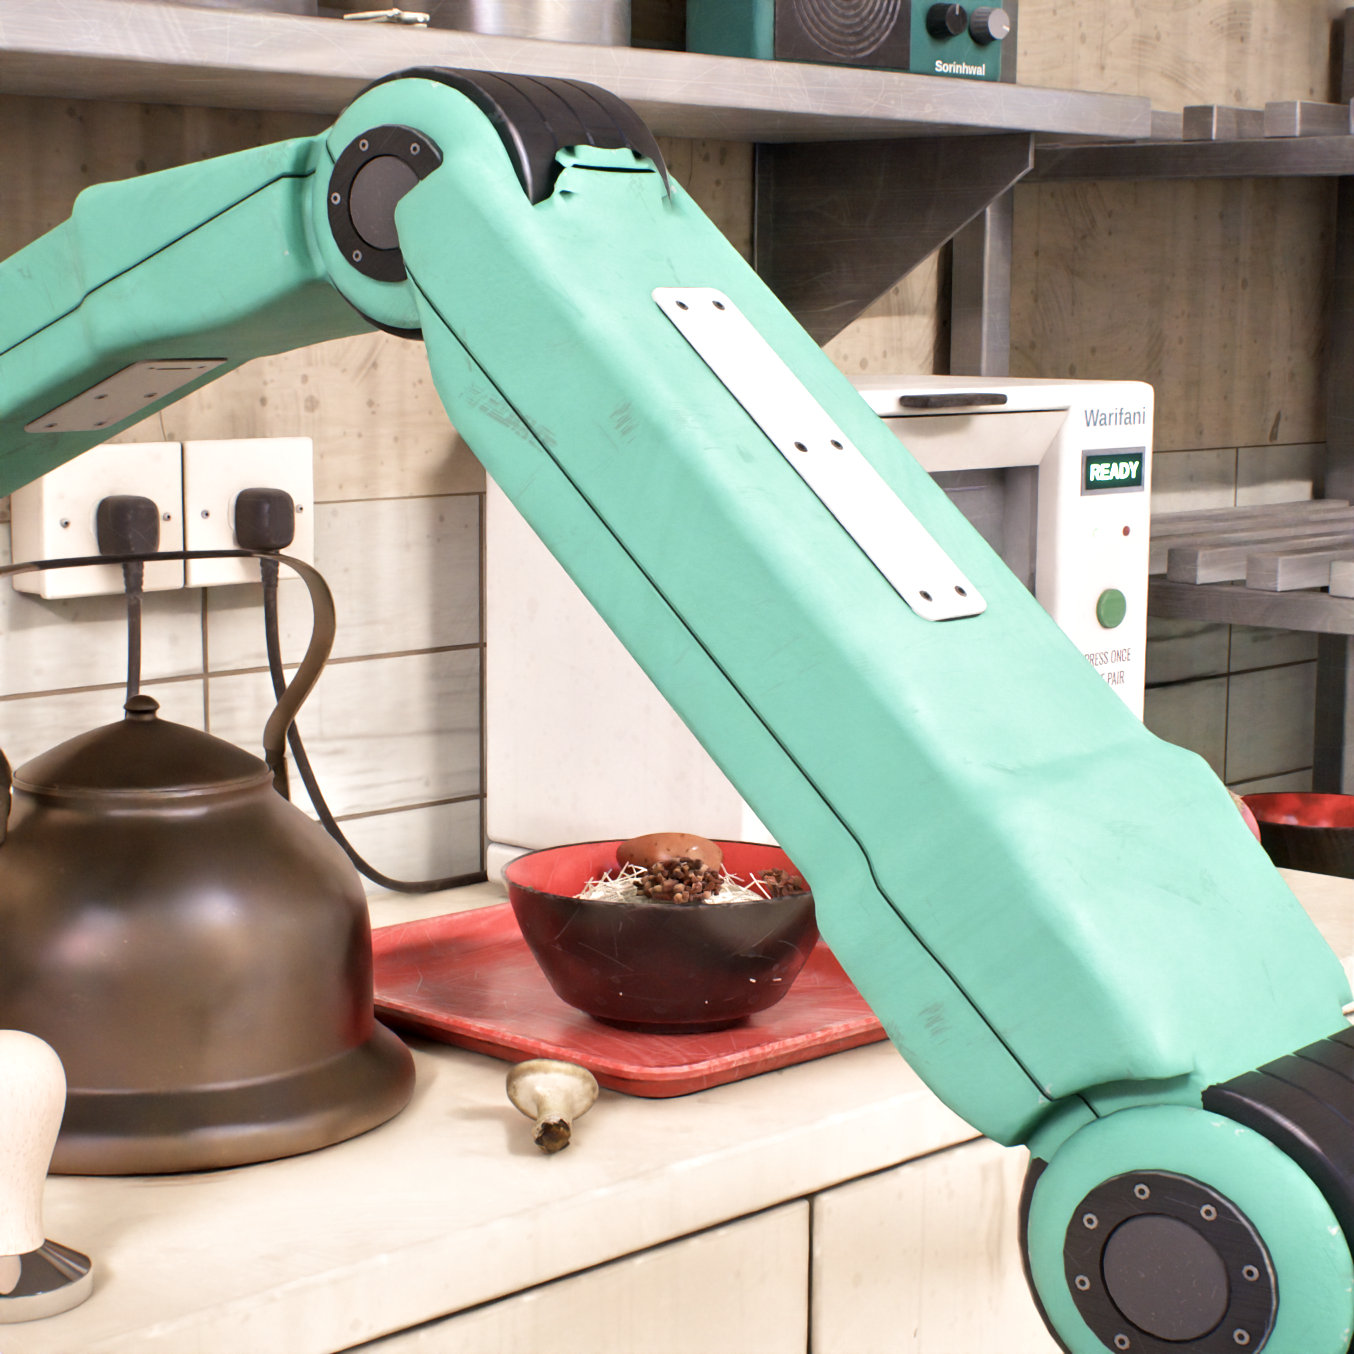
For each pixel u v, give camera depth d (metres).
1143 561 1.712
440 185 0.698
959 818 0.621
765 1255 1.173
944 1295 1.267
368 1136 1.163
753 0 1.593
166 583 1.467
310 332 0.799
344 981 1.166
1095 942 0.606
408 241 0.707
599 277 0.689
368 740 1.624
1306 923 0.666
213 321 0.762
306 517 1.528
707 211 1.776
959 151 1.703
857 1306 1.222
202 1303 0.968
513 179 0.697
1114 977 0.603
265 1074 1.134
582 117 0.724
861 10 1.638
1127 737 0.675
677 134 1.715
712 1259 1.149
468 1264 1.047
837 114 1.521
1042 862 0.611
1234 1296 0.592
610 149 0.719
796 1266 1.189
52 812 1.145
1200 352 2.189
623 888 1.352
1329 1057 0.630
